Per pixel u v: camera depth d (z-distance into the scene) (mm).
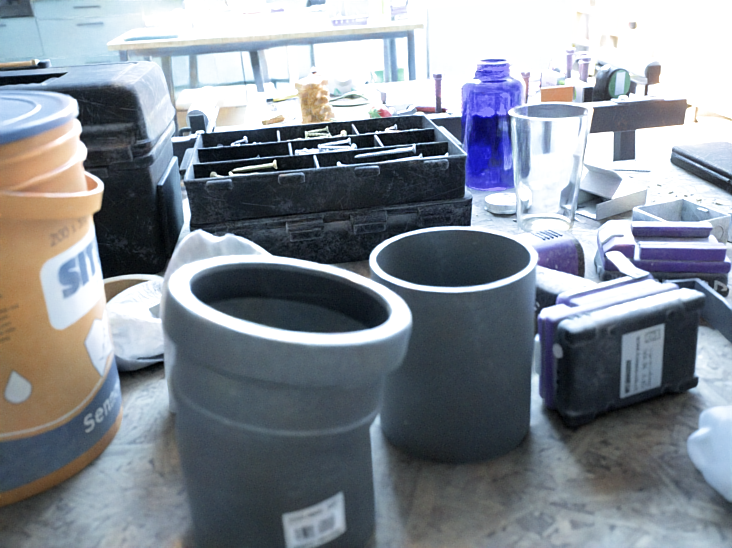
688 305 523
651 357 525
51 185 445
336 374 348
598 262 742
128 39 2724
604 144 4173
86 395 501
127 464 513
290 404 355
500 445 492
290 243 798
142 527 455
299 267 452
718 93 4044
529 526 437
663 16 5424
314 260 813
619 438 509
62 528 459
